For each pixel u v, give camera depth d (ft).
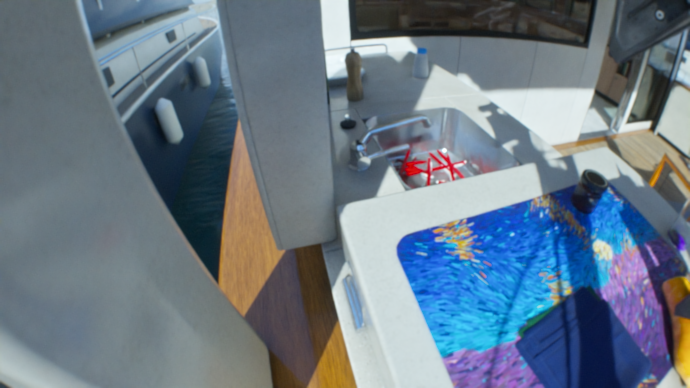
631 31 0.378
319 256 1.863
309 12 0.768
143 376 0.373
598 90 10.753
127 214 0.475
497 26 18.577
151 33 11.330
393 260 1.030
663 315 0.654
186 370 0.527
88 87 0.366
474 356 0.733
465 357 0.735
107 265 0.377
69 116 0.316
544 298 0.838
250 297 1.643
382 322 0.853
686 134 6.533
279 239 1.373
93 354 0.277
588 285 0.840
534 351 0.700
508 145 2.154
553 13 13.005
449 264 0.991
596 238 0.995
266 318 1.538
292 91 0.927
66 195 0.302
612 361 0.588
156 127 9.663
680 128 6.783
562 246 0.991
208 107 18.678
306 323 1.513
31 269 0.206
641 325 0.662
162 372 0.434
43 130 0.254
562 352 0.661
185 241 0.753
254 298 1.638
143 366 0.384
